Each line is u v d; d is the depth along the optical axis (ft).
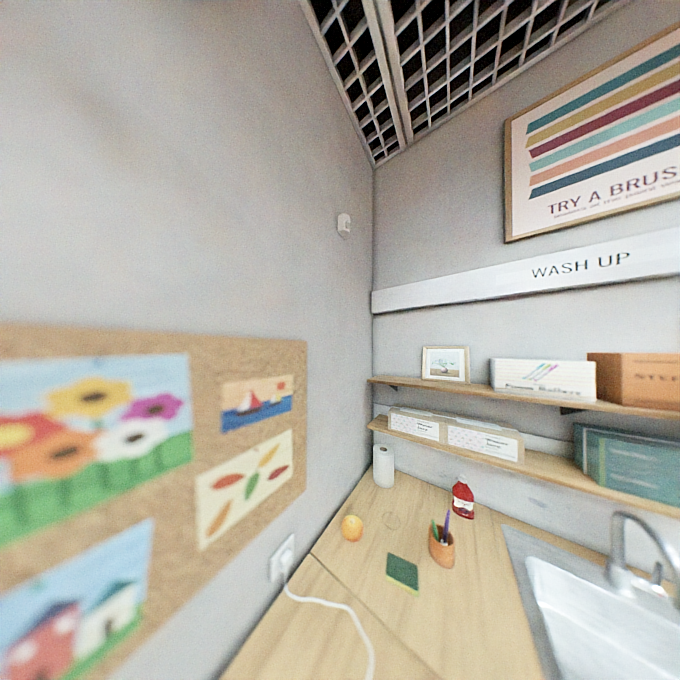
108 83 0.856
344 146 2.743
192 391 1.073
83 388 0.754
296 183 1.892
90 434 0.769
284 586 1.640
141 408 0.895
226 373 1.235
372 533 2.177
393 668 1.255
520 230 2.384
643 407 1.531
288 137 1.801
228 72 1.317
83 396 0.754
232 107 1.341
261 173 1.544
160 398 0.953
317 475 2.171
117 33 0.880
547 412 2.245
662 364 1.485
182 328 1.088
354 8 2.840
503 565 1.858
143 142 0.953
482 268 2.501
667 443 1.574
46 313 0.723
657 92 1.804
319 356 2.211
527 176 2.351
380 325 3.605
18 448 0.641
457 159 2.854
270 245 1.618
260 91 1.538
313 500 2.107
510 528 2.235
